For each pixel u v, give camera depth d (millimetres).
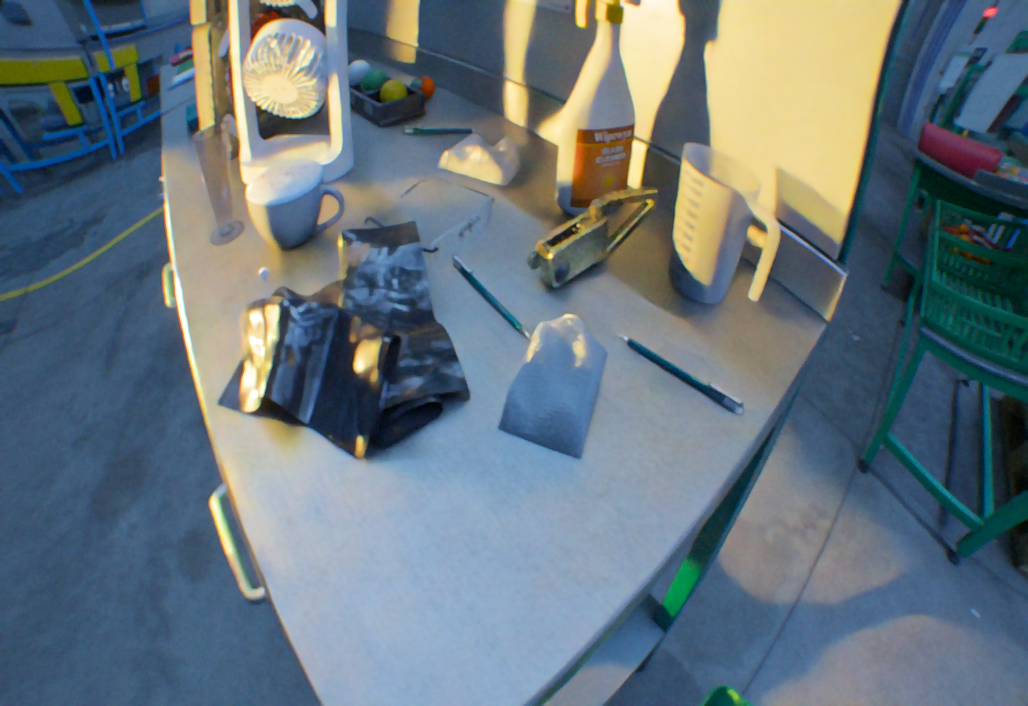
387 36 1065
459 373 408
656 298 512
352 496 339
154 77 4062
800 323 504
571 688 864
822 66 400
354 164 701
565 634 283
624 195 518
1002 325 1109
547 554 320
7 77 2600
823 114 425
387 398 377
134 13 4660
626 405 411
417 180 665
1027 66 2388
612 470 367
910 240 2372
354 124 818
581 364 399
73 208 2791
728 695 619
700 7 494
